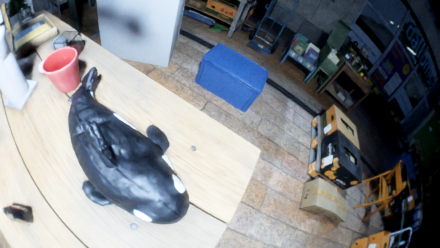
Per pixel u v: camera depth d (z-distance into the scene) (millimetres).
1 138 217
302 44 2042
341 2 2547
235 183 327
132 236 218
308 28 3783
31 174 215
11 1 954
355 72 1507
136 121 371
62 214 197
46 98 337
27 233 127
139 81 448
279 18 4174
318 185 933
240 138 405
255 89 1251
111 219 228
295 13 3753
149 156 253
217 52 1453
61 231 173
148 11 1162
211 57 1377
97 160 213
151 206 202
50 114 315
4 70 204
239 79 1279
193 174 324
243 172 347
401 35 2215
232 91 1419
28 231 132
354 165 893
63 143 287
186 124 397
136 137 275
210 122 416
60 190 225
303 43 2025
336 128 1148
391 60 2168
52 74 286
